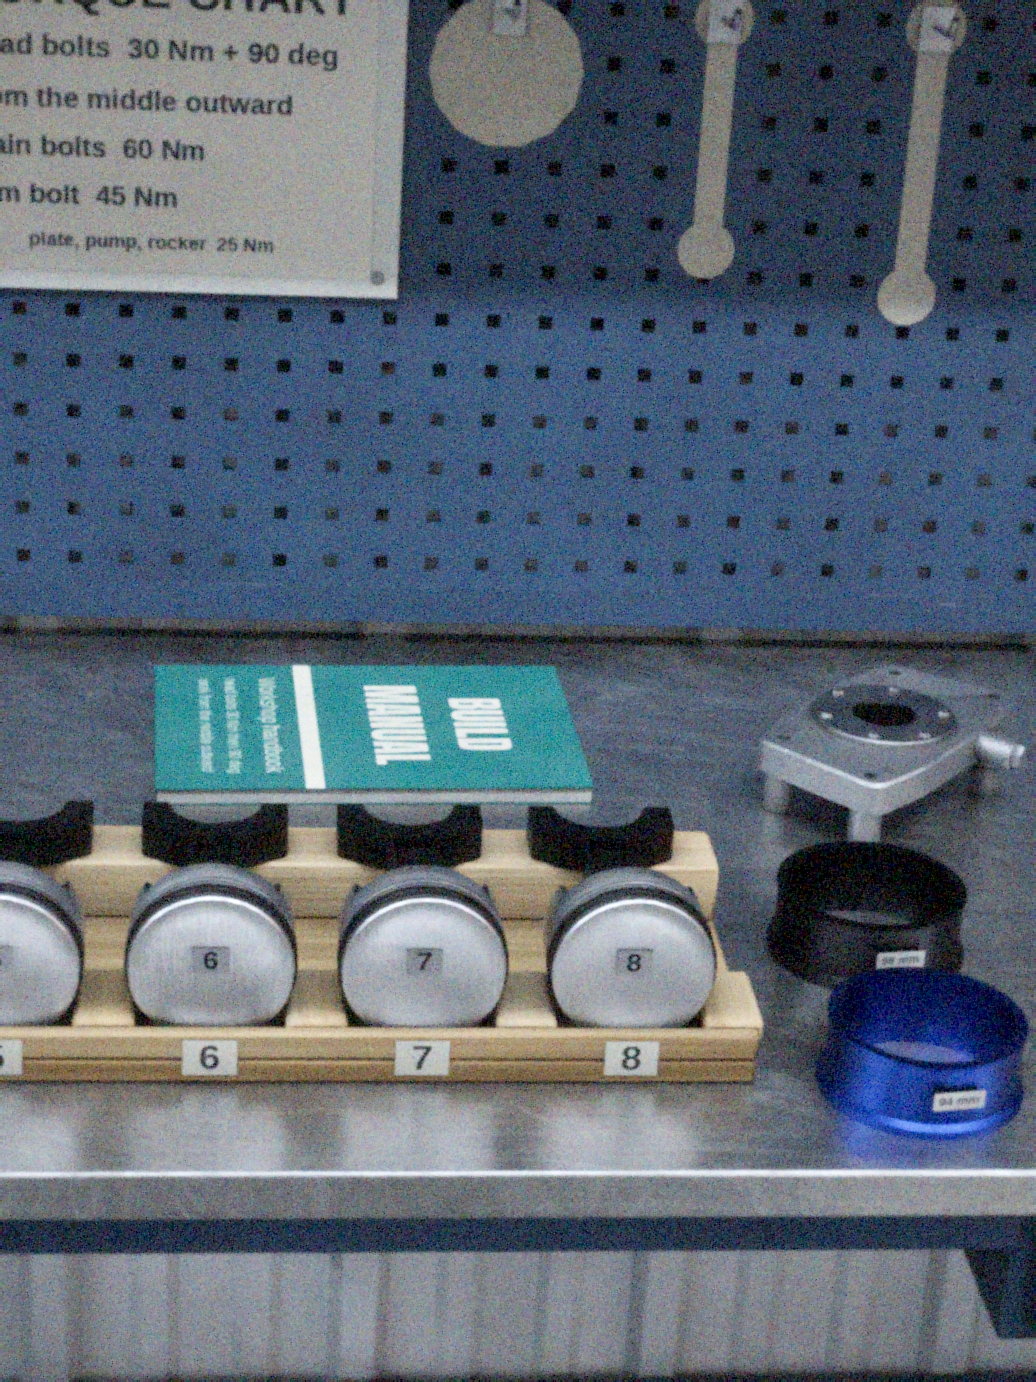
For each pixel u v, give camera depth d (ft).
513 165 6.641
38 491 6.862
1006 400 6.984
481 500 6.970
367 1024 5.214
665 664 7.099
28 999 5.138
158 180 6.566
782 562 7.107
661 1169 5.002
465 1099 5.179
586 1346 8.236
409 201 6.654
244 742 6.443
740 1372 8.294
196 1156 4.960
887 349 6.904
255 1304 8.050
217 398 6.807
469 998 5.217
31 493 6.863
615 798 6.375
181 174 6.565
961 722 6.443
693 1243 5.222
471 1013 5.223
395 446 6.895
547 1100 5.191
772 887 6.017
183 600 7.009
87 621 7.193
